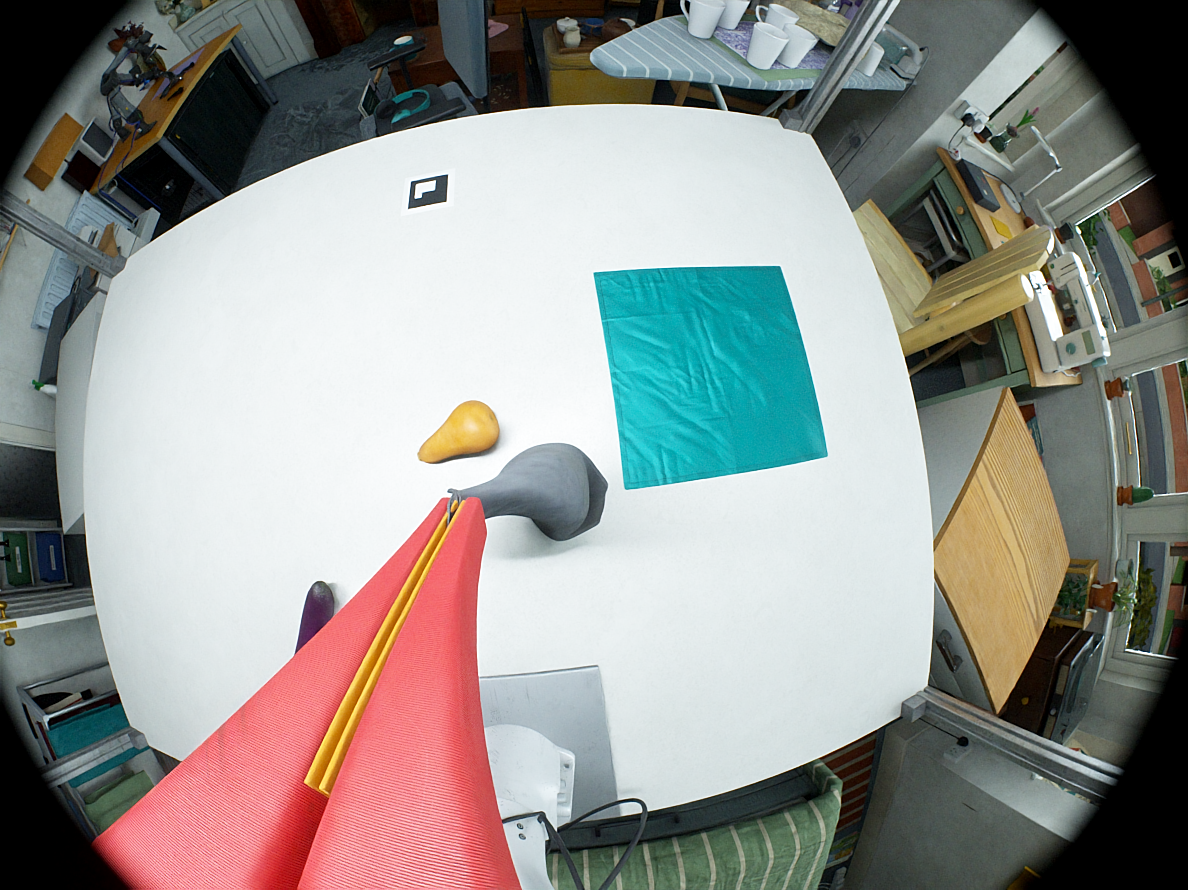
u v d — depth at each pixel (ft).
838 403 1.809
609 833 2.838
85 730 1.391
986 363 4.465
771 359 1.814
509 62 3.722
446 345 1.755
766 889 2.055
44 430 2.367
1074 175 1.669
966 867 1.461
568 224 1.860
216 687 1.452
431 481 1.677
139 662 1.396
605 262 1.840
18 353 1.695
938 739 3.366
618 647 1.623
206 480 1.610
